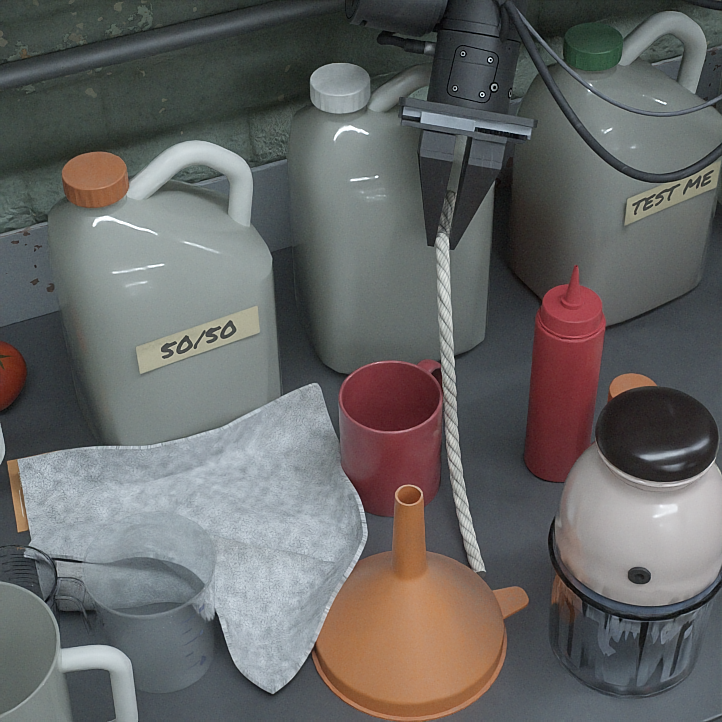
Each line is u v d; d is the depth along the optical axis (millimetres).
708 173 1306
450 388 1179
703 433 965
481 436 1288
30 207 1378
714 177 1314
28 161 1342
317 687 1109
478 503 1234
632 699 1097
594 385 1187
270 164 1403
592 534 998
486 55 1116
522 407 1312
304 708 1097
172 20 1307
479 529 1214
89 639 1144
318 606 1128
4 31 1257
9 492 1252
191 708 1098
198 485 1238
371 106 1224
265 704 1100
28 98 1306
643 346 1364
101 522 1222
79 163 1130
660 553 983
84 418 1312
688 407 979
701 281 1427
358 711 1094
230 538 1200
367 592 1091
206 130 1396
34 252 1358
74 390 1337
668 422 967
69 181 1114
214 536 1184
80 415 1314
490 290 1423
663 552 983
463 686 1084
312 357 1362
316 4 1327
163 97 1352
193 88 1358
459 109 1117
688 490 979
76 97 1319
